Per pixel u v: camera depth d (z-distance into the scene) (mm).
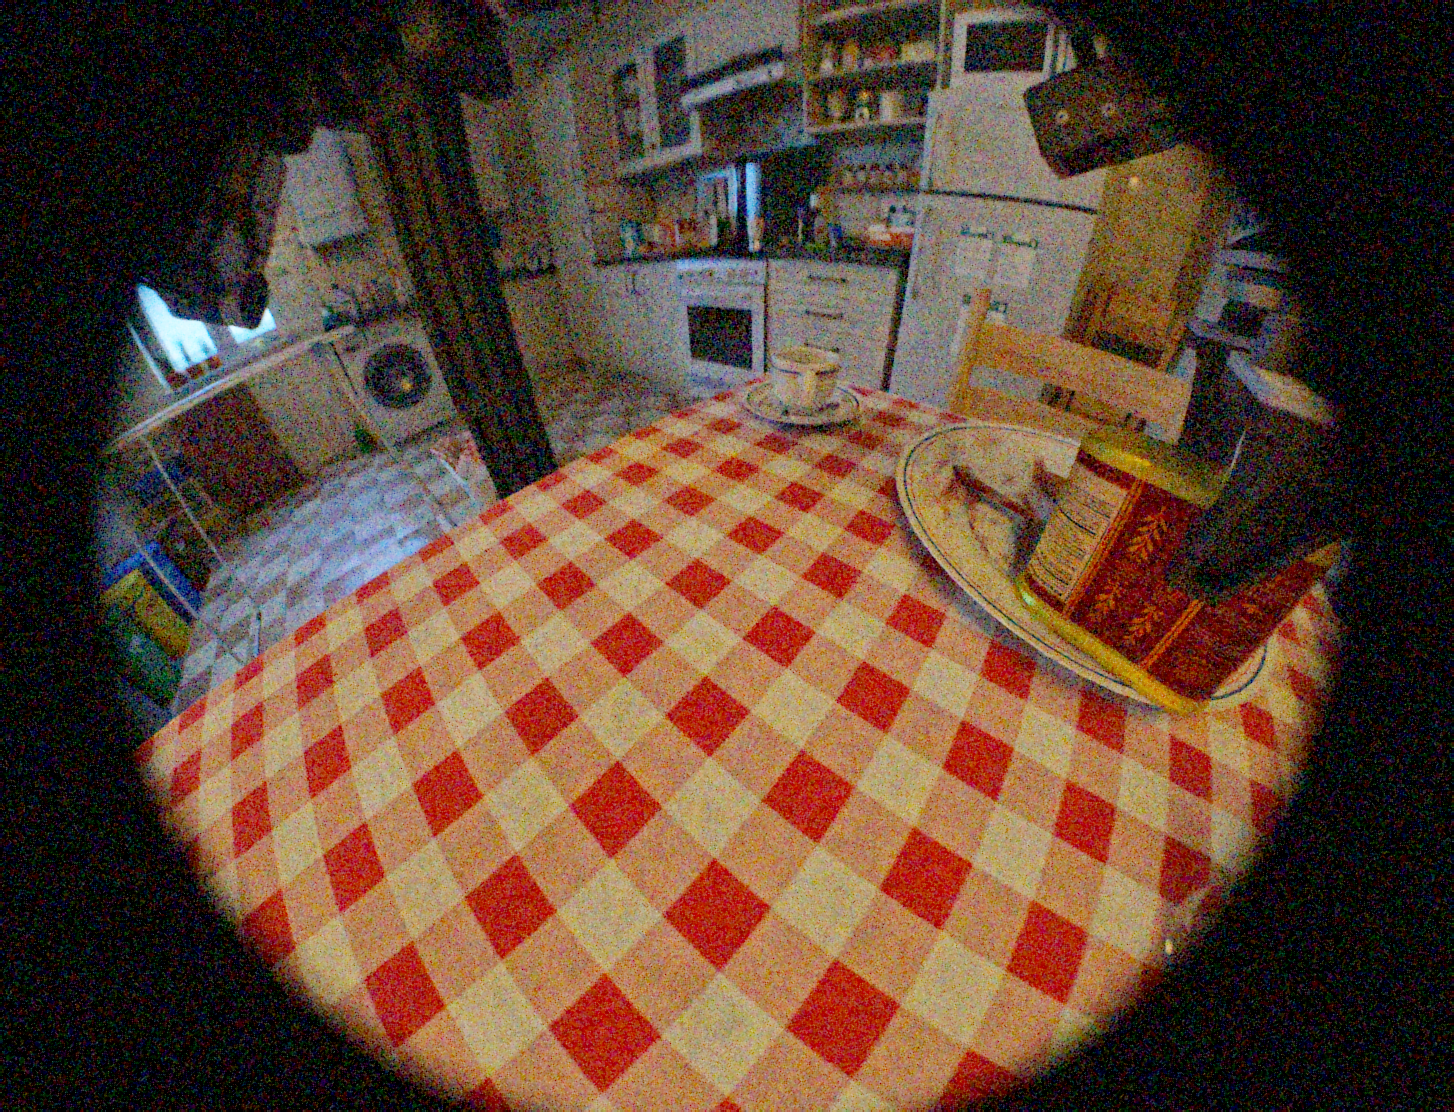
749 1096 51
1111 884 76
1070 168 77
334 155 1292
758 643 167
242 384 1573
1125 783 99
